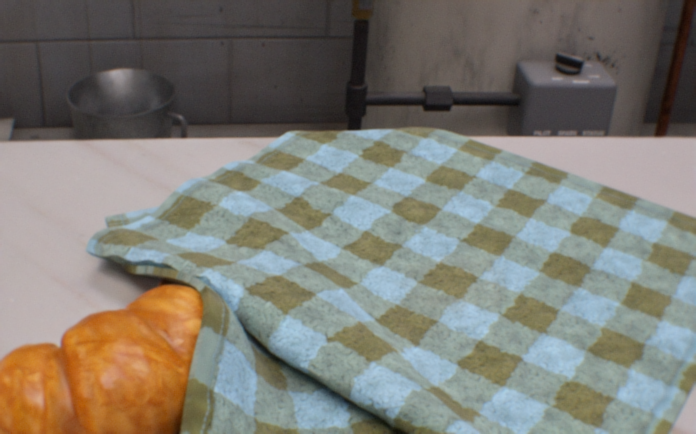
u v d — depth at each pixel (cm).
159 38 205.0
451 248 53.2
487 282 50.7
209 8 202.9
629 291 50.7
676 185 61.2
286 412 41.8
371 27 169.3
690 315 49.2
